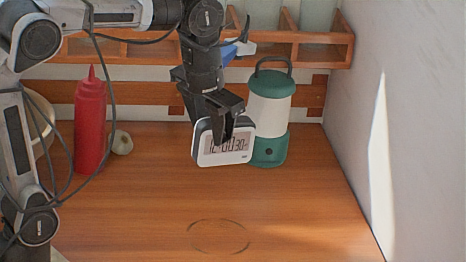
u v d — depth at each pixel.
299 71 1.982
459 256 1.356
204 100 1.483
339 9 1.928
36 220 1.387
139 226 1.663
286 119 1.838
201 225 1.682
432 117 1.458
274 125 1.826
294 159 1.902
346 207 1.771
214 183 1.801
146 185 1.775
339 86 1.931
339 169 1.884
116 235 1.635
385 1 1.669
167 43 1.840
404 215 1.569
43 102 1.743
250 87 1.809
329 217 1.738
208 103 1.475
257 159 1.855
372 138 1.730
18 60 1.256
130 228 1.656
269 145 1.838
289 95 1.803
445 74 1.411
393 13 1.629
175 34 1.763
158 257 1.593
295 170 1.867
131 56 1.778
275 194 1.788
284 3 1.905
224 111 1.470
